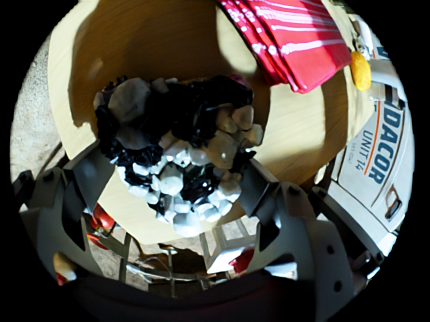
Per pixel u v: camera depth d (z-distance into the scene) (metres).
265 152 0.089
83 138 0.054
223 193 0.053
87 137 0.054
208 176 0.050
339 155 0.637
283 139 0.089
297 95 0.076
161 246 1.352
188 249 1.519
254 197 0.052
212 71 0.060
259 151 0.088
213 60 0.057
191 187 0.052
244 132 0.051
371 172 0.327
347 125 0.114
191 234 0.059
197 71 0.058
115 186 0.073
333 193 0.744
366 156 0.367
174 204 0.059
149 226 0.095
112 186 0.072
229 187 0.053
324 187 1.887
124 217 0.085
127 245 0.557
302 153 0.101
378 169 0.262
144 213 0.088
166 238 0.107
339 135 0.114
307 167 0.113
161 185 0.052
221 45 0.054
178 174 0.055
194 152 0.050
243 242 0.451
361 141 0.395
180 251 1.513
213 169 0.056
